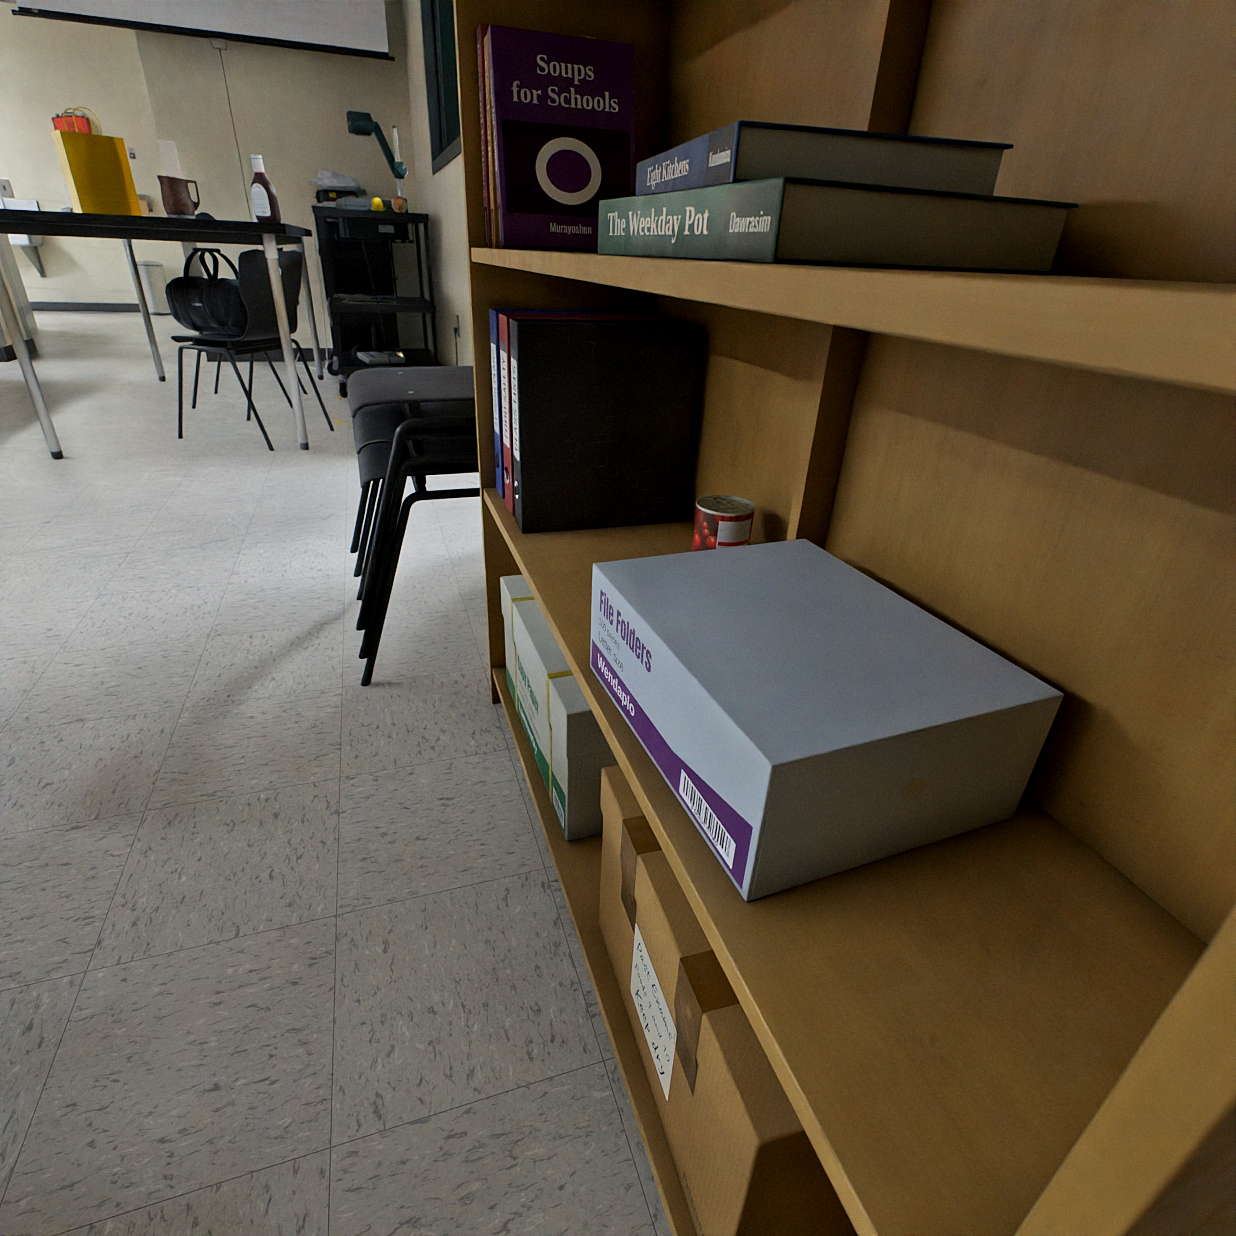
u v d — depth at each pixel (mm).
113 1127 746
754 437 920
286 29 4235
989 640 591
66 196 7501
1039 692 493
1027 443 535
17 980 887
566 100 929
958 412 594
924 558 652
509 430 1056
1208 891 448
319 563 2063
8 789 1186
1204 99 401
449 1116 768
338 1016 862
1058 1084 370
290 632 1696
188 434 3323
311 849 1096
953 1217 316
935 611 646
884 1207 319
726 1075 492
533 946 959
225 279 3000
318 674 1537
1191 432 427
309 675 1532
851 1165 333
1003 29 515
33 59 6963
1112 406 470
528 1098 788
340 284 4661
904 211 391
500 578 1264
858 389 713
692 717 503
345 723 1385
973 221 410
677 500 1103
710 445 1045
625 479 1060
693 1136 592
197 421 3560
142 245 7887
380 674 1547
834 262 387
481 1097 787
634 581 632
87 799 1173
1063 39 474
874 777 453
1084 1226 199
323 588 1917
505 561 1321
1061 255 492
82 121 7212
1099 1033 396
